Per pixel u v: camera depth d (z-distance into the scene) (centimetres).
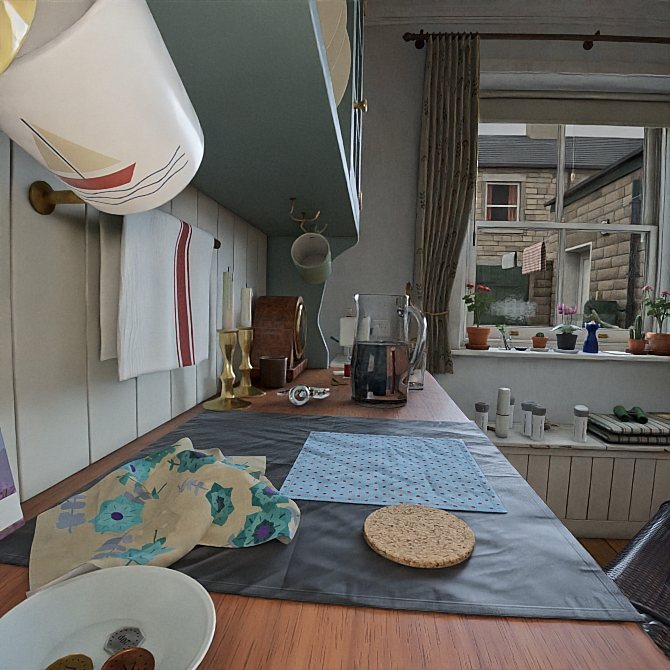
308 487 42.8
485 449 55.9
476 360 226.8
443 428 65.5
